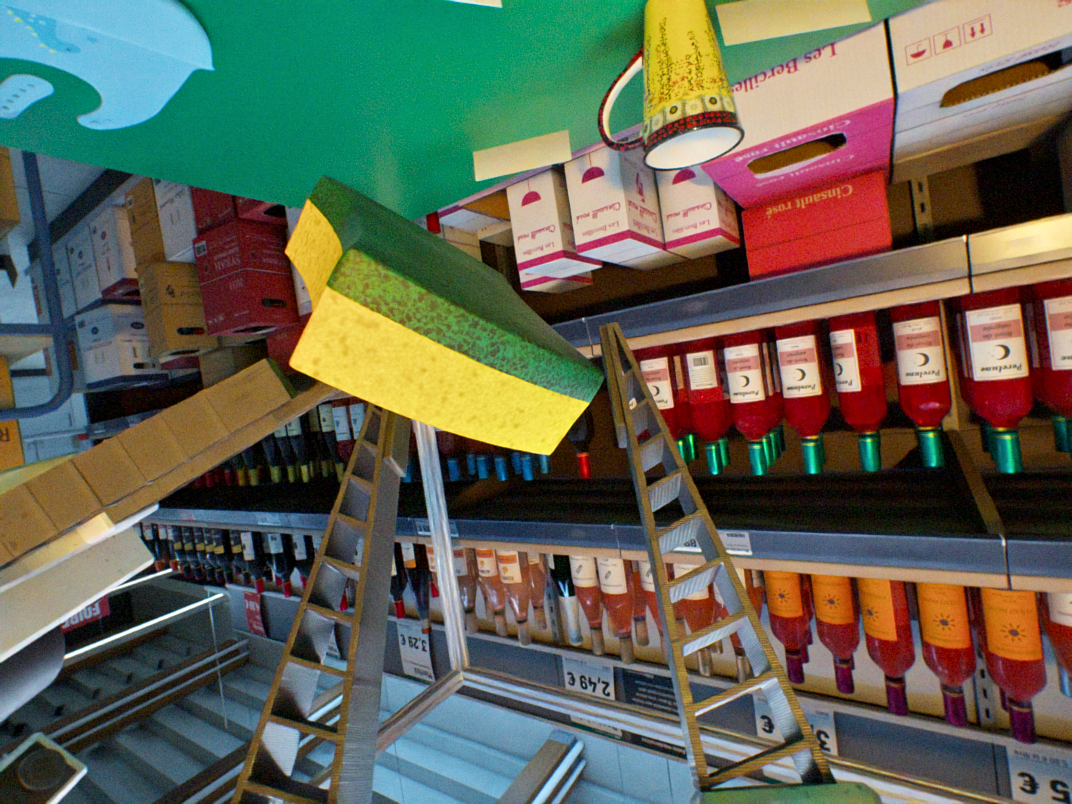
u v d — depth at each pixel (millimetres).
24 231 2575
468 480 2143
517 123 746
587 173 935
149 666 6438
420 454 1105
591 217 940
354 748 94
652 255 1074
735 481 1547
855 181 985
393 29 522
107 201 2061
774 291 905
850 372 939
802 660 1139
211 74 549
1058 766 1197
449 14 513
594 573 1263
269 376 119
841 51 703
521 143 801
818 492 1288
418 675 2404
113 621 7609
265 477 3084
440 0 493
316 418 1987
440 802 3618
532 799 3068
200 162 726
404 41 542
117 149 664
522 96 678
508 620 2155
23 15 439
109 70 518
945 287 782
